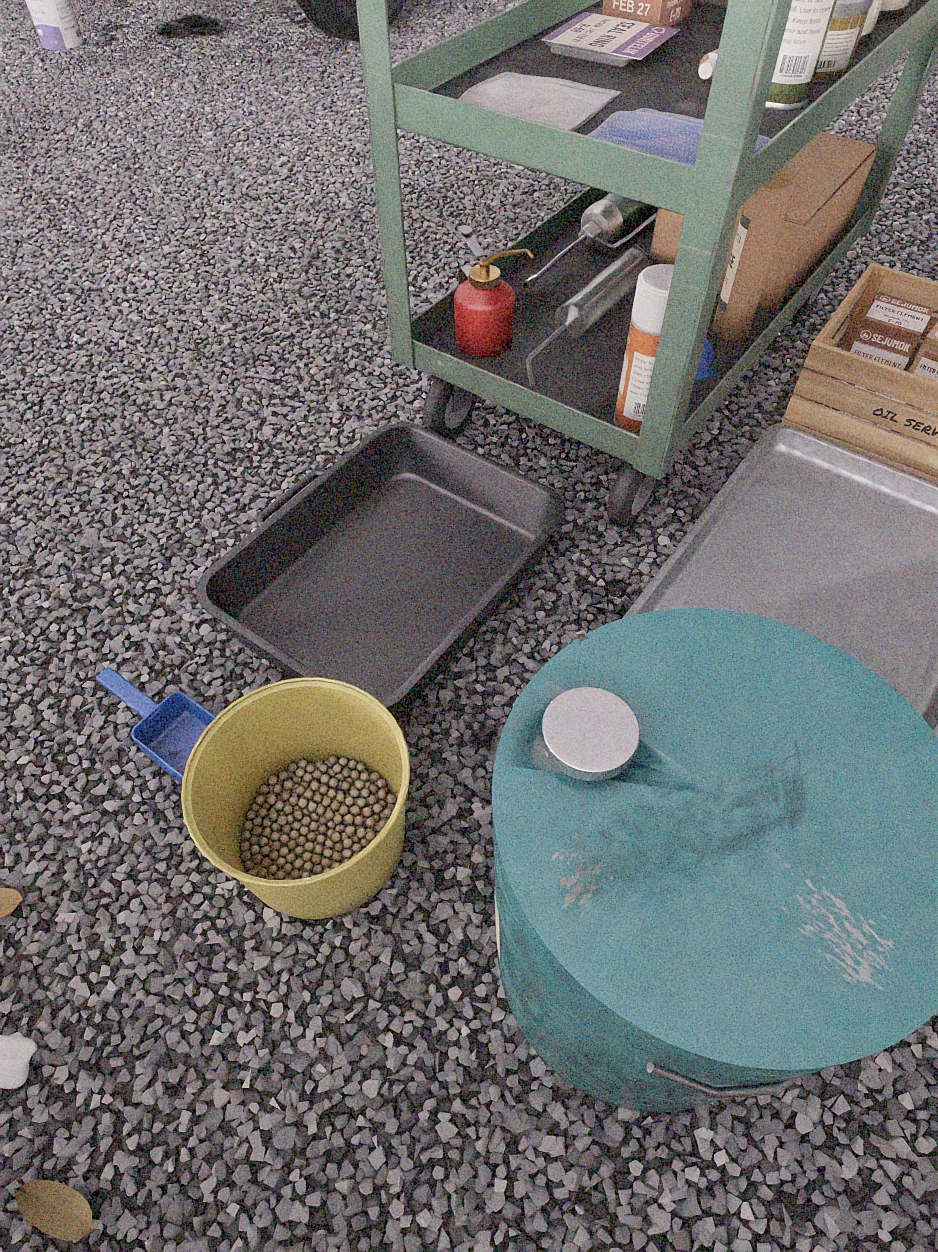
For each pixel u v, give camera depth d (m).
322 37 2.353
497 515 1.131
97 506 1.174
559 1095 0.714
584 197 1.336
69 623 1.041
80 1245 0.651
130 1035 0.745
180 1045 0.738
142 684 0.987
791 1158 0.679
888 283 1.263
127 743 0.934
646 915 0.449
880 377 1.111
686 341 0.818
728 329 1.121
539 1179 0.672
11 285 1.555
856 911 0.448
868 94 2.044
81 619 1.045
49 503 1.176
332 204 1.727
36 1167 0.684
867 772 0.499
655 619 0.575
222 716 0.774
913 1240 0.644
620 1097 0.640
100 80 2.188
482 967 0.781
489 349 1.105
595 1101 0.707
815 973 0.428
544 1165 0.680
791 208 1.092
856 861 0.465
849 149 1.201
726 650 0.557
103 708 0.967
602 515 1.151
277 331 1.444
